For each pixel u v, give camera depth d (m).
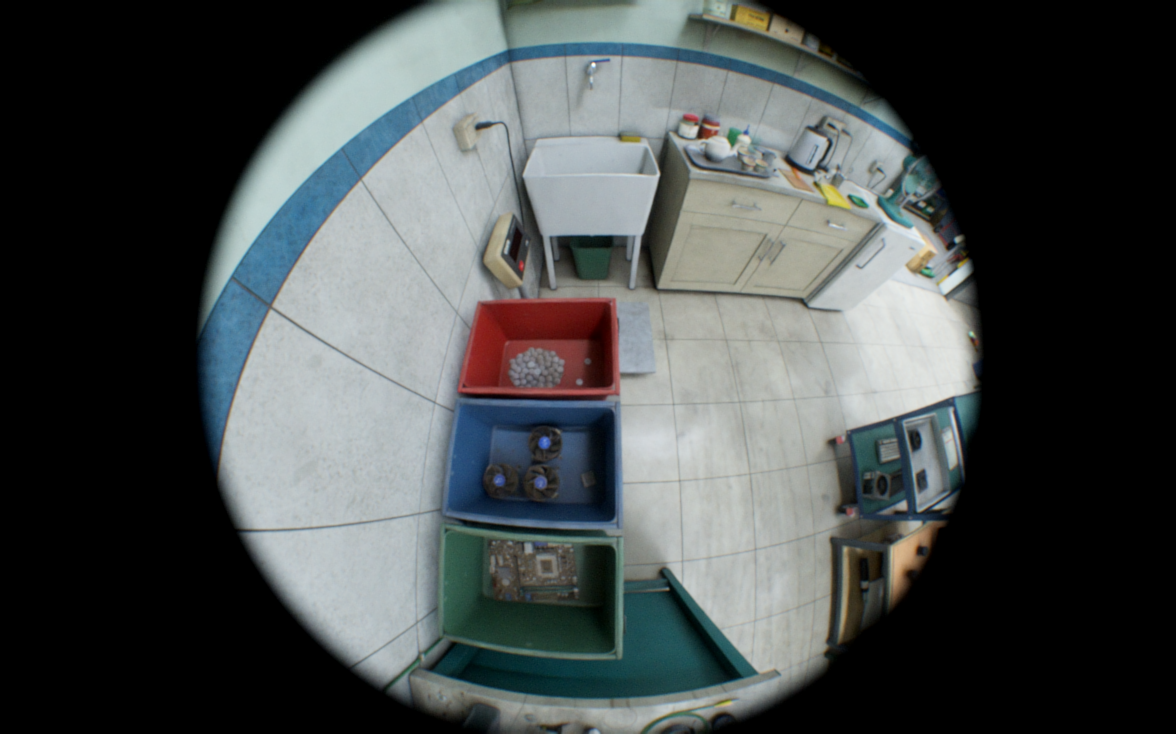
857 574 0.788
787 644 0.750
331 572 0.211
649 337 1.400
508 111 0.848
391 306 0.401
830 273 1.315
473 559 0.531
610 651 0.349
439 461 0.545
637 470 1.208
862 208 0.857
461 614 0.422
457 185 0.581
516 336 0.833
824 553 0.947
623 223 1.164
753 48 0.612
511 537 0.449
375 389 0.364
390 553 0.337
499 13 0.528
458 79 0.459
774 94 0.781
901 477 0.910
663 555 1.033
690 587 0.958
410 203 0.416
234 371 0.138
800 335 1.509
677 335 1.516
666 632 0.553
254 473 0.147
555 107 0.970
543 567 0.545
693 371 1.419
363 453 0.325
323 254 0.248
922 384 1.309
